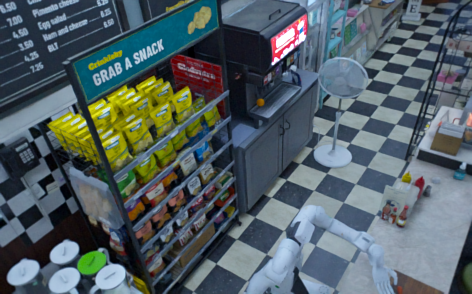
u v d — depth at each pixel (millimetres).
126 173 2365
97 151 2114
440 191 3086
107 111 2410
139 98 2448
